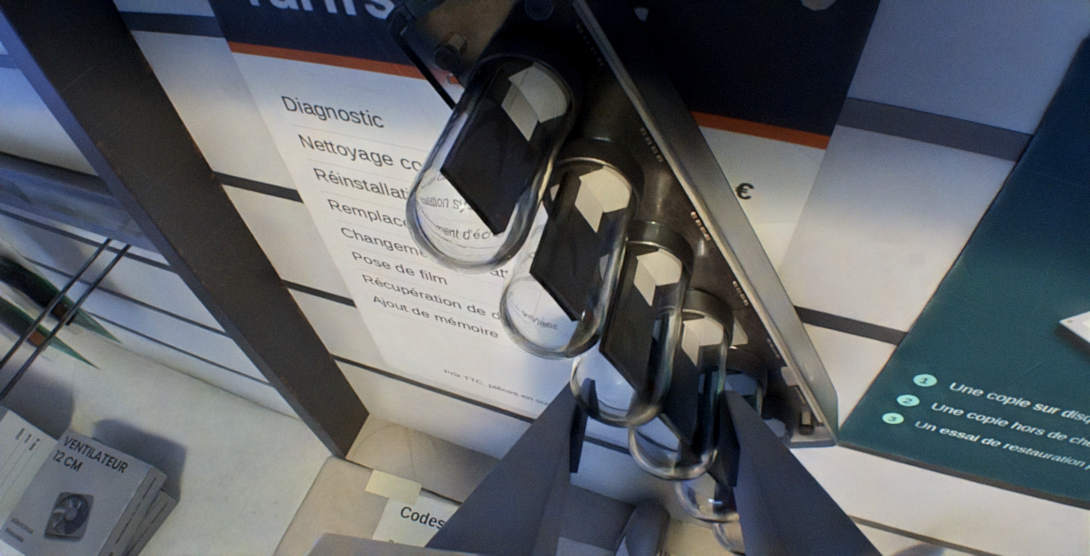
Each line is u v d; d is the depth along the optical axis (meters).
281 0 0.194
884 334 0.213
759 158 0.175
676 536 0.438
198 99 0.258
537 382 0.347
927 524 0.313
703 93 0.165
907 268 0.186
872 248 0.186
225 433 0.635
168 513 0.581
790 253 0.201
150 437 0.640
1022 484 0.249
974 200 0.158
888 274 0.191
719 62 0.156
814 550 0.093
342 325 0.393
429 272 0.296
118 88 0.240
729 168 0.182
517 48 0.125
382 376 0.439
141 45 0.242
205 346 0.560
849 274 0.198
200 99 0.257
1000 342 0.192
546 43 0.127
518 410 0.394
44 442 0.604
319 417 0.449
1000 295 0.177
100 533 0.515
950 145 0.149
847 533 0.097
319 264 0.337
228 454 0.620
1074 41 0.117
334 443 0.479
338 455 0.506
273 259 0.354
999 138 0.142
